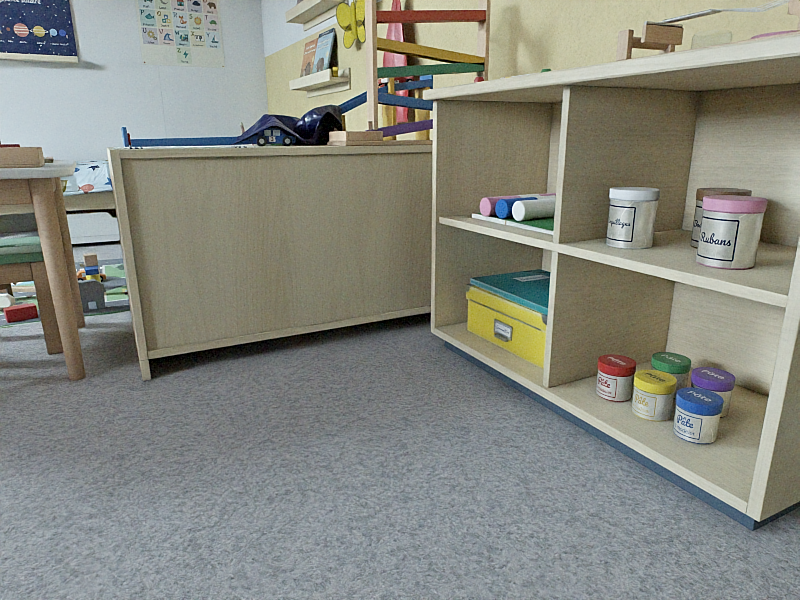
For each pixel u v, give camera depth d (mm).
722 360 1134
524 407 1151
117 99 3476
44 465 958
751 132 1025
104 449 1006
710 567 722
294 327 1437
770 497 743
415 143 1482
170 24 3507
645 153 1072
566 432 1053
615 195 970
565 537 778
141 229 1217
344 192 1411
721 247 817
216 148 1240
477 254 1466
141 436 1049
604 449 995
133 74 3483
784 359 688
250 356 1430
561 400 1060
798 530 789
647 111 1048
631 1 1232
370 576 711
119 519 821
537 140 1466
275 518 821
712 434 896
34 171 1124
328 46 2690
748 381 1092
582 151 998
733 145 1057
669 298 1212
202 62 3641
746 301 1075
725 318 1117
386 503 853
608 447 1002
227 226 1299
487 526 801
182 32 3548
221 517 824
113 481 912
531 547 759
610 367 1031
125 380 1293
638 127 1047
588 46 1353
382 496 869
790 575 708
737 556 741
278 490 886
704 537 776
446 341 1472
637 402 985
